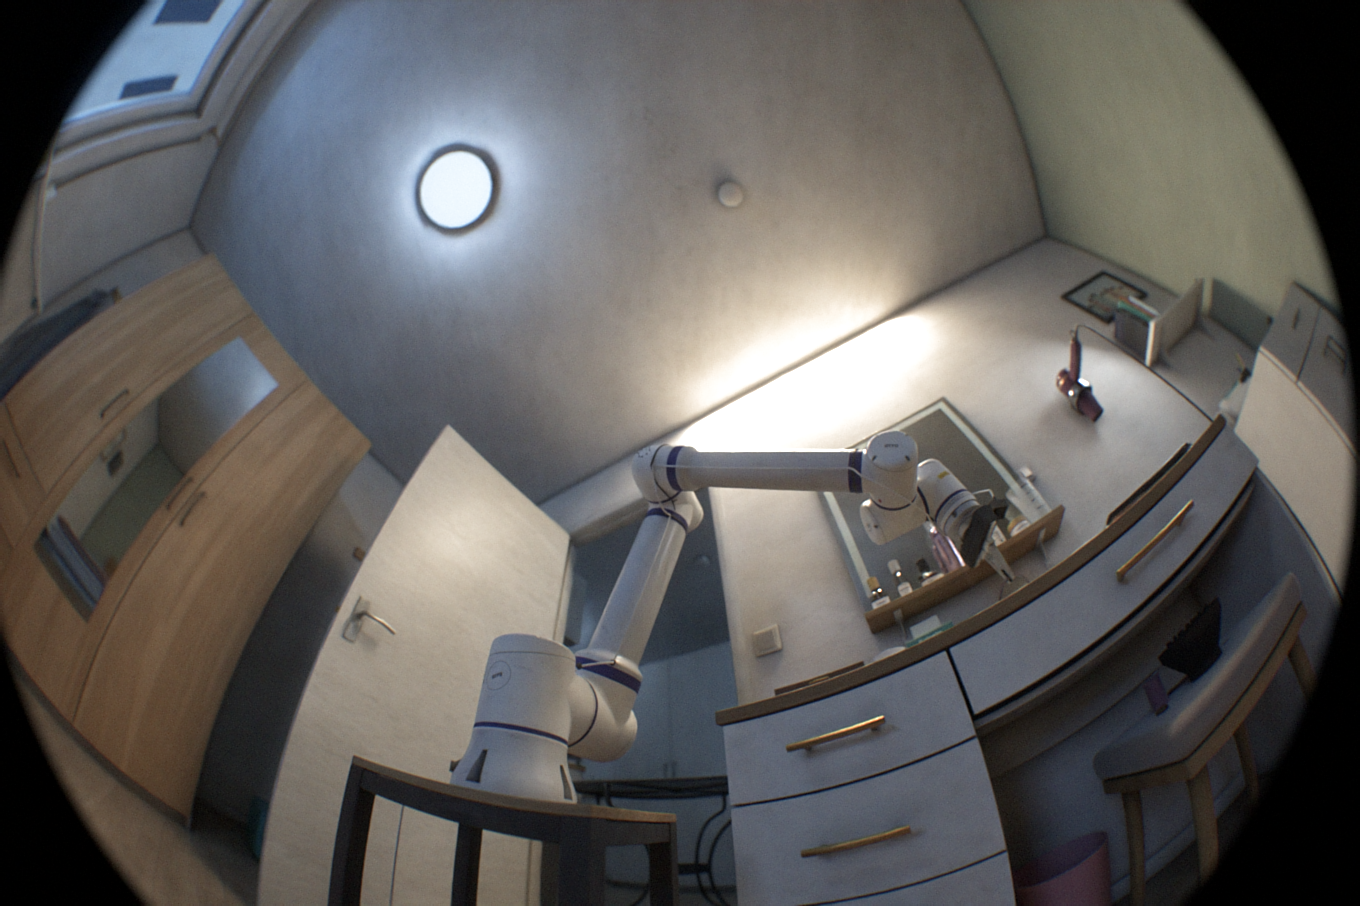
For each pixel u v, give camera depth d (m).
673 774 2.472
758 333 1.868
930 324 1.568
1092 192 0.854
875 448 0.671
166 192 0.604
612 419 2.151
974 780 0.277
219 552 0.802
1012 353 1.165
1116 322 0.783
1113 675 0.390
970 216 1.418
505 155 1.308
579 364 1.948
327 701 0.679
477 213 1.428
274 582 0.982
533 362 1.929
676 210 1.510
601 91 1.168
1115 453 0.682
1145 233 0.657
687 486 0.928
